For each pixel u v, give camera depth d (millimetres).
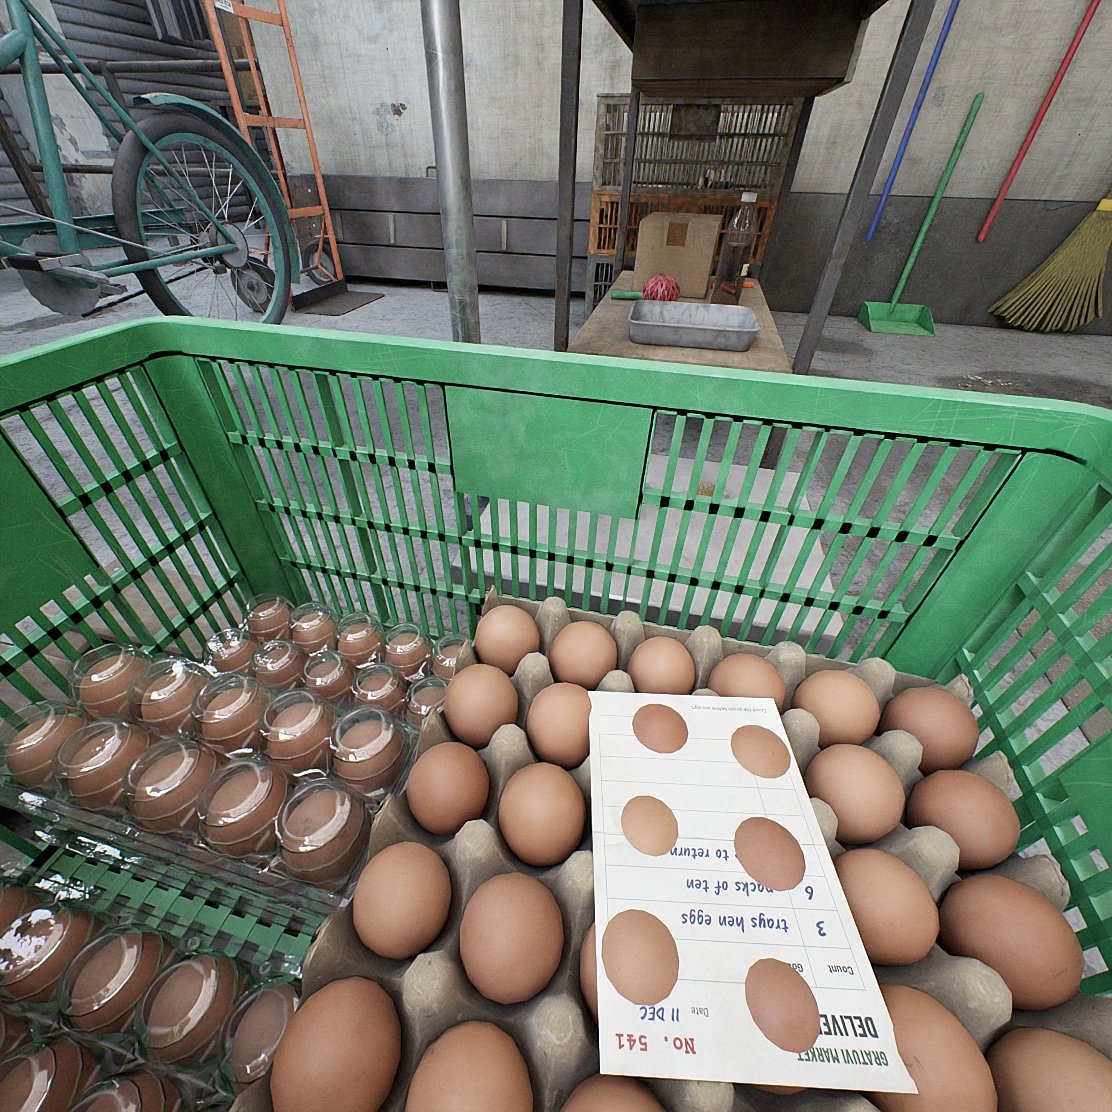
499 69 1914
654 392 298
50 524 316
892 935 193
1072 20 1515
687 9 971
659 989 174
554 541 388
